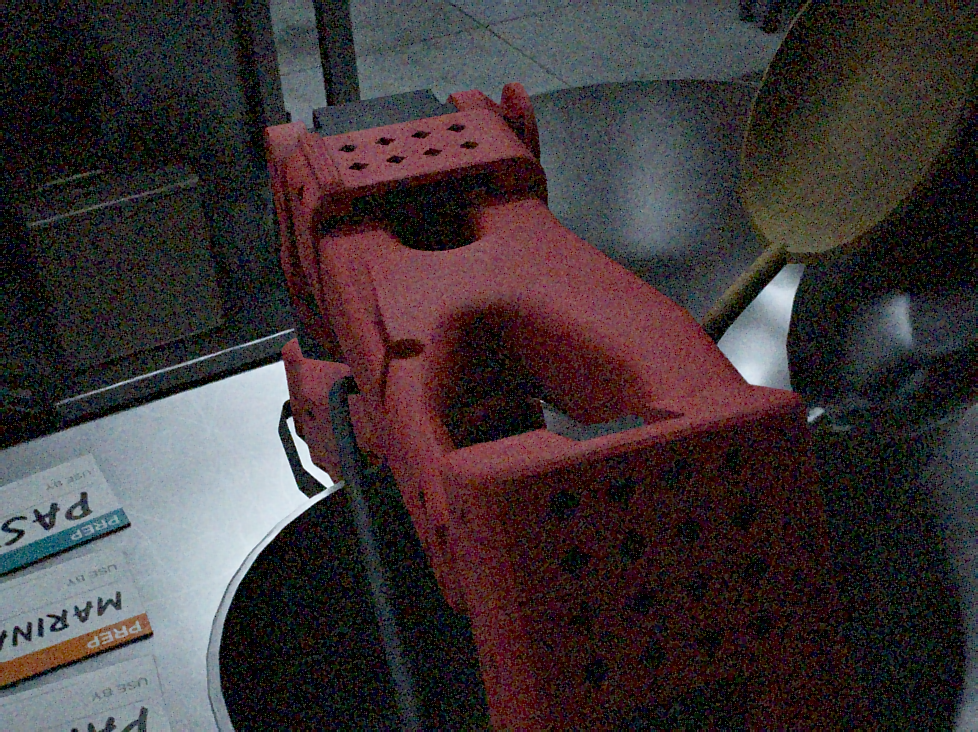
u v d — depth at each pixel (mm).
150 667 493
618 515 180
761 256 294
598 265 263
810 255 287
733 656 185
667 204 628
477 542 179
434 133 299
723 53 3068
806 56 303
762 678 187
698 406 192
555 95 600
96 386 1854
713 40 3133
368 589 329
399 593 335
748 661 186
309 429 373
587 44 3154
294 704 320
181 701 481
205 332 1949
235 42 2135
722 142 610
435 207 298
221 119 2189
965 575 510
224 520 560
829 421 285
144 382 1872
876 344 296
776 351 608
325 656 327
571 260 266
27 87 2020
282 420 397
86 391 1845
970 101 267
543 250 270
